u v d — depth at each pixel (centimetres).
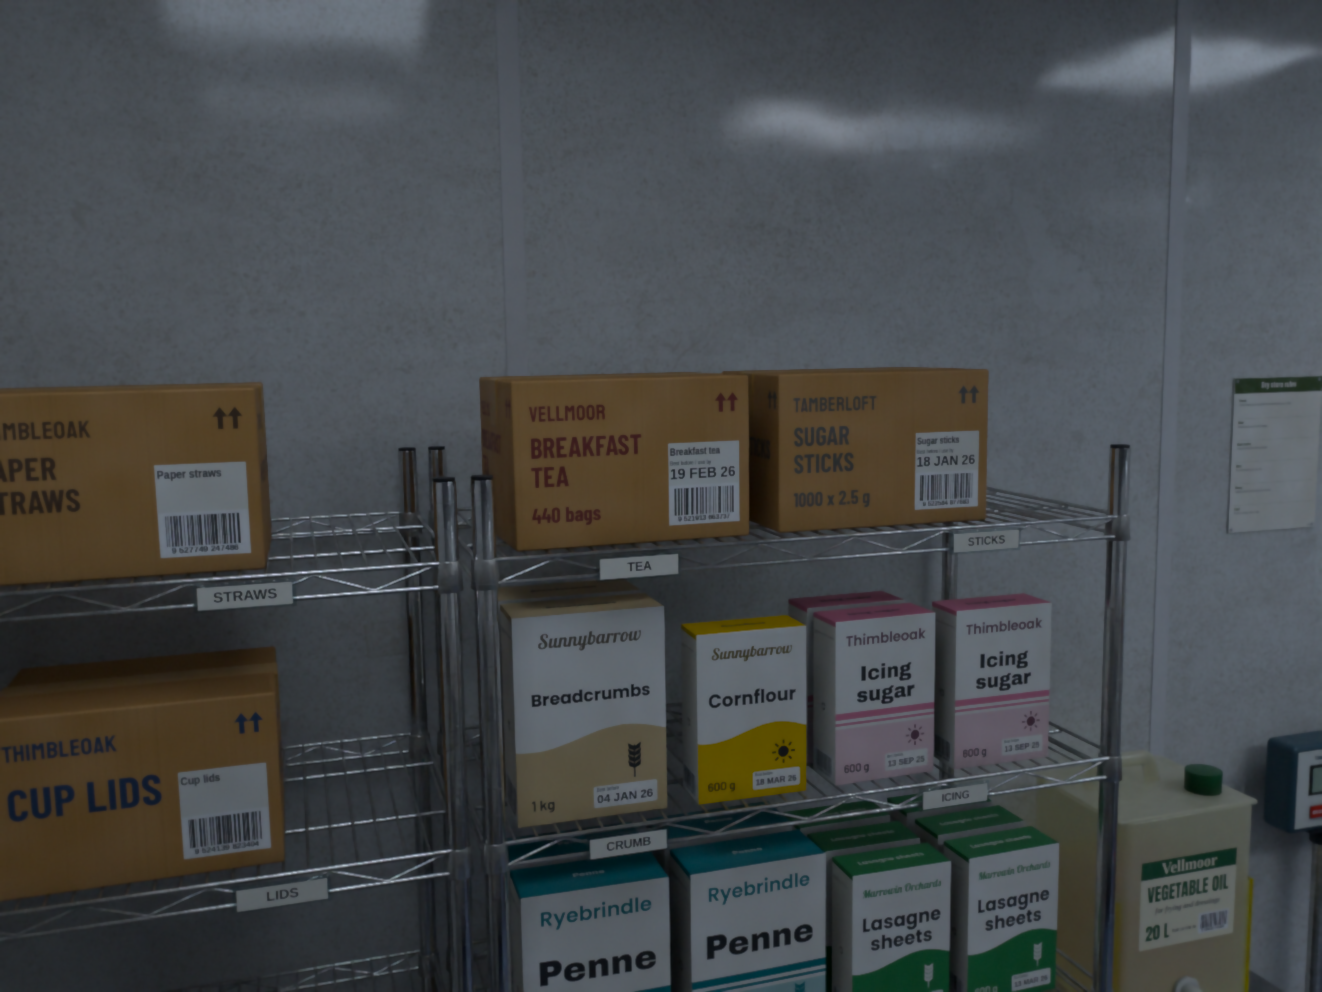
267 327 170.2
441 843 186.7
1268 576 230.6
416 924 187.0
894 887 159.6
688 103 185.1
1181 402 219.7
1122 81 208.1
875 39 193.2
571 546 140.2
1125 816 190.6
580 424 138.9
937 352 203.2
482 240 177.9
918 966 162.2
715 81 186.0
